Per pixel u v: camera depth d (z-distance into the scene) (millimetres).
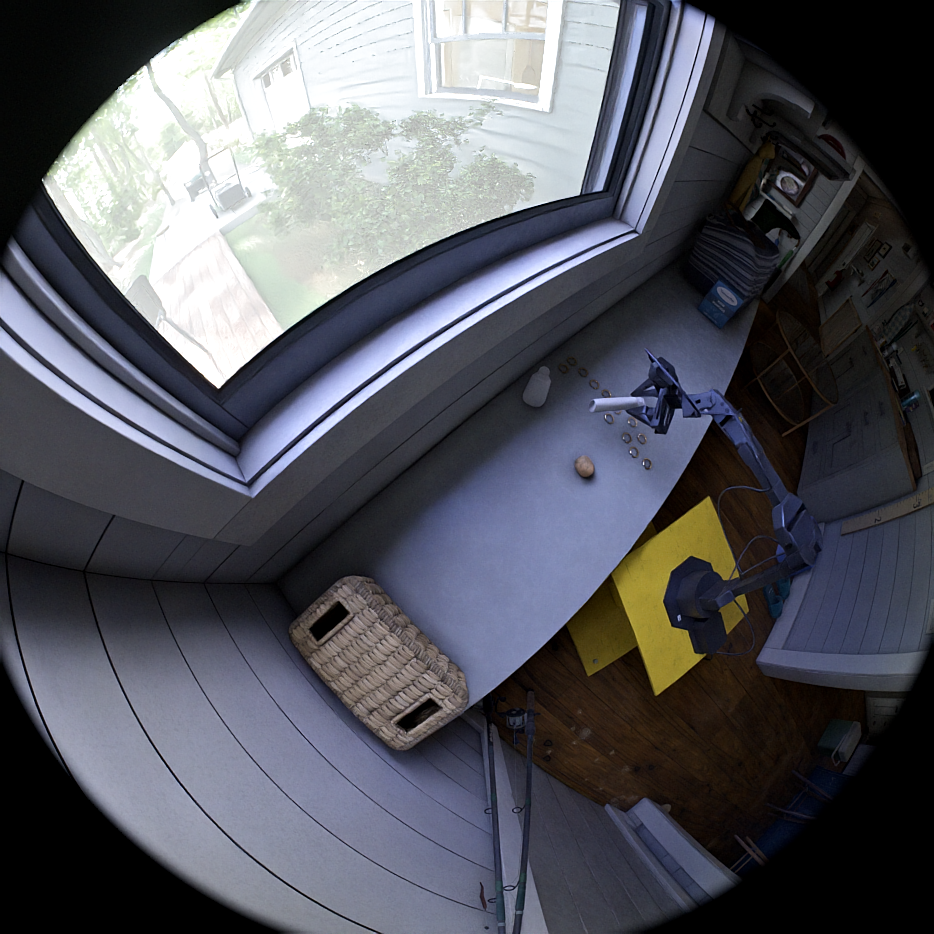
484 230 380
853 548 640
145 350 164
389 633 444
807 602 804
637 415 614
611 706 908
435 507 664
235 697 254
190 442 236
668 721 846
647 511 656
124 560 199
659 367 479
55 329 60
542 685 961
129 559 206
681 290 948
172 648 217
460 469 692
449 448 708
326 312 321
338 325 342
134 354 155
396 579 611
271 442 339
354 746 359
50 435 69
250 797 131
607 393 762
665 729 831
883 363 535
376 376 376
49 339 54
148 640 188
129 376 151
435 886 122
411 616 586
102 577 168
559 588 604
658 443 715
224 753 161
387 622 447
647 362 804
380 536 641
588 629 1021
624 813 640
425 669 424
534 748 857
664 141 294
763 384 1244
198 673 229
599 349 812
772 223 734
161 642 206
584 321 806
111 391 128
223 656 296
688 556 685
